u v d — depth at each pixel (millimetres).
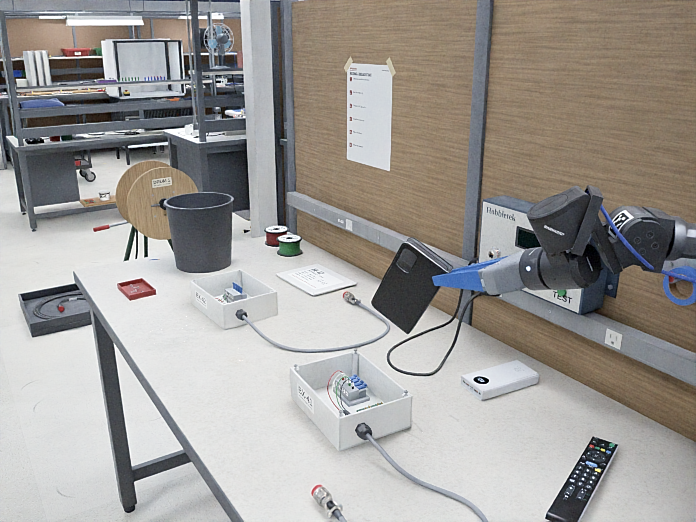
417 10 1520
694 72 993
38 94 8111
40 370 3125
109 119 9244
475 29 1374
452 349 1370
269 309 1582
